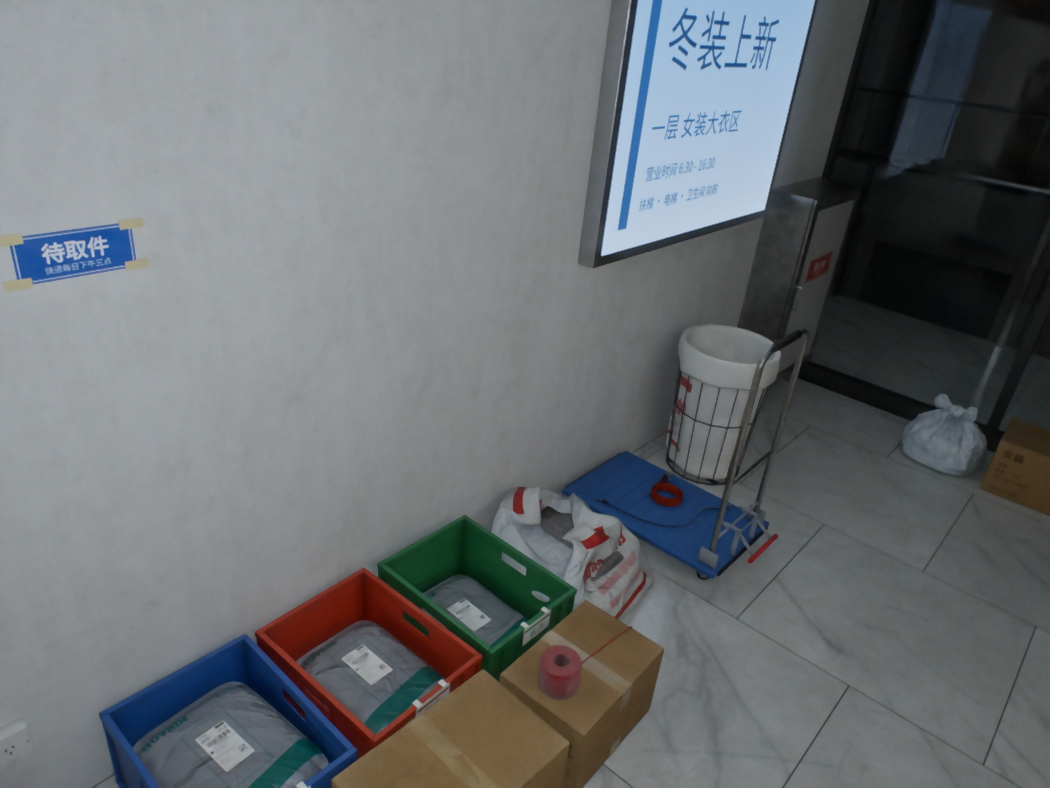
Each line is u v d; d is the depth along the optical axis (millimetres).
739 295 3861
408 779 1674
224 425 1808
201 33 1439
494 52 2011
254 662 2045
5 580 1548
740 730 2254
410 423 2313
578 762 1933
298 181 1713
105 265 1463
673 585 2793
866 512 3337
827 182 3951
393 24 1747
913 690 2455
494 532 2643
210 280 1642
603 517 2737
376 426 2205
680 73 2581
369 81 1756
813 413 4138
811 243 3697
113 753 1870
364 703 2009
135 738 1903
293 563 2157
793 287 3729
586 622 2233
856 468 3663
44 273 1388
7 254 1333
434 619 2180
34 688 1689
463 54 1934
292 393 1926
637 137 2530
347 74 1706
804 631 2646
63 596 1658
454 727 1804
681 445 3390
